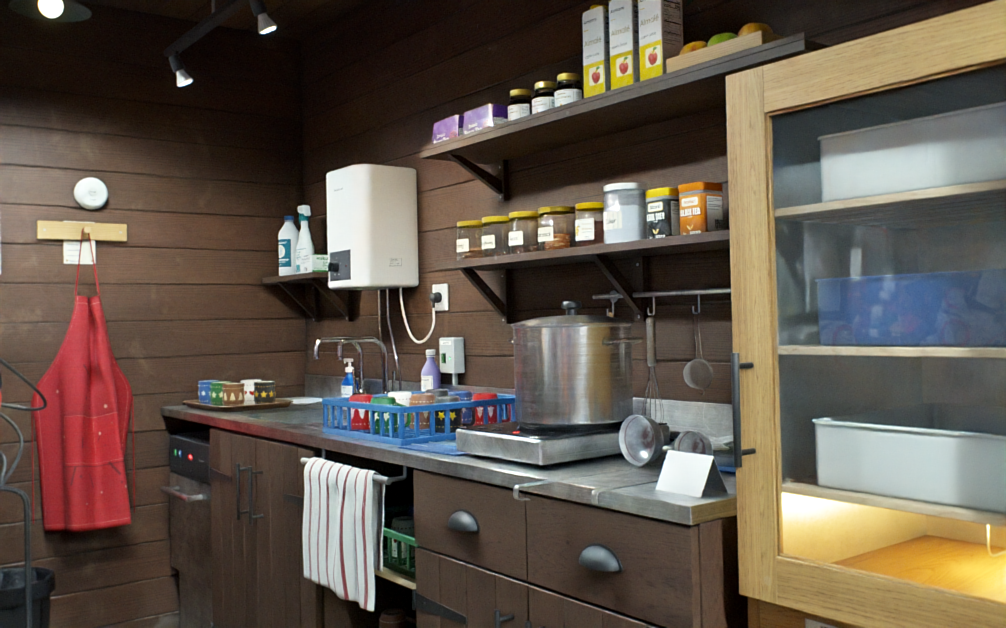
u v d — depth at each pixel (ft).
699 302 7.035
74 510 10.366
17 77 10.668
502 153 8.769
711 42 6.219
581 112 7.124
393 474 8.661
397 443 7.353
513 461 6.400
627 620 5.138
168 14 11.624
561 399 6.375
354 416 8.214
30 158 10.726
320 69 12.349
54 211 10.864
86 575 10.965
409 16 10.574
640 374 7.741
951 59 3.859
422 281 10.396
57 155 10.900
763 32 5.877
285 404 11.005
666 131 7.493
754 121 4.647
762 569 4.627
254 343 12.284
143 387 11.415
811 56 4.386
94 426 10.838
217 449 10.058
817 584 4.381
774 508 4.570
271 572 8.950
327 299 12.235
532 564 5.794
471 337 9.656
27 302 10.666
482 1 9.465
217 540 10.077
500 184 9.088
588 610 5.390
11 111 10.621
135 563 11.302
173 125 11.723
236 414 10.315
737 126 4.730
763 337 4.613
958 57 3.836
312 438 8.195
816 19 6.394
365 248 10.095
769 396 4.587
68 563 10.851
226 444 9.849
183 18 11.786
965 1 5.585
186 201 11.795
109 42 11.286
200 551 10.639
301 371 12.674
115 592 11.154
